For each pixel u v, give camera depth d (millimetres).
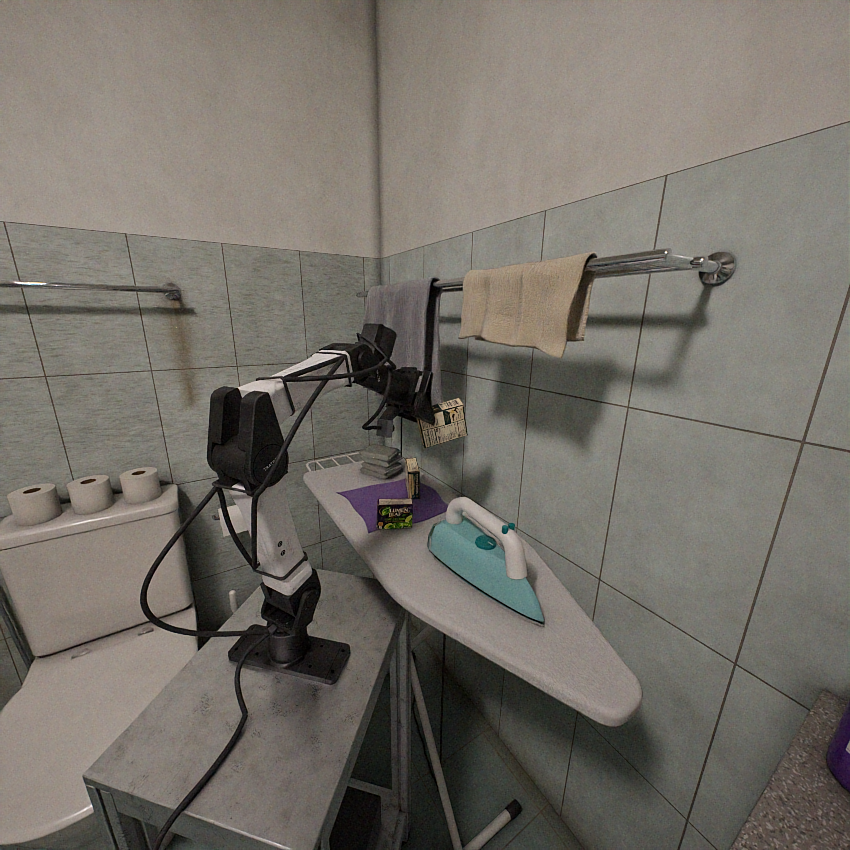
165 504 1134
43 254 1001
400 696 852
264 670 610
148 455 1236
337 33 1238
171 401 1235
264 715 541
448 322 1177
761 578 586
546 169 808
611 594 817
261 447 473
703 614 665
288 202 1278
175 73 1054
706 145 569
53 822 692
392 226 1384
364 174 1388
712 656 662
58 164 977
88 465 1158
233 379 1317
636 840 850
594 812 945
